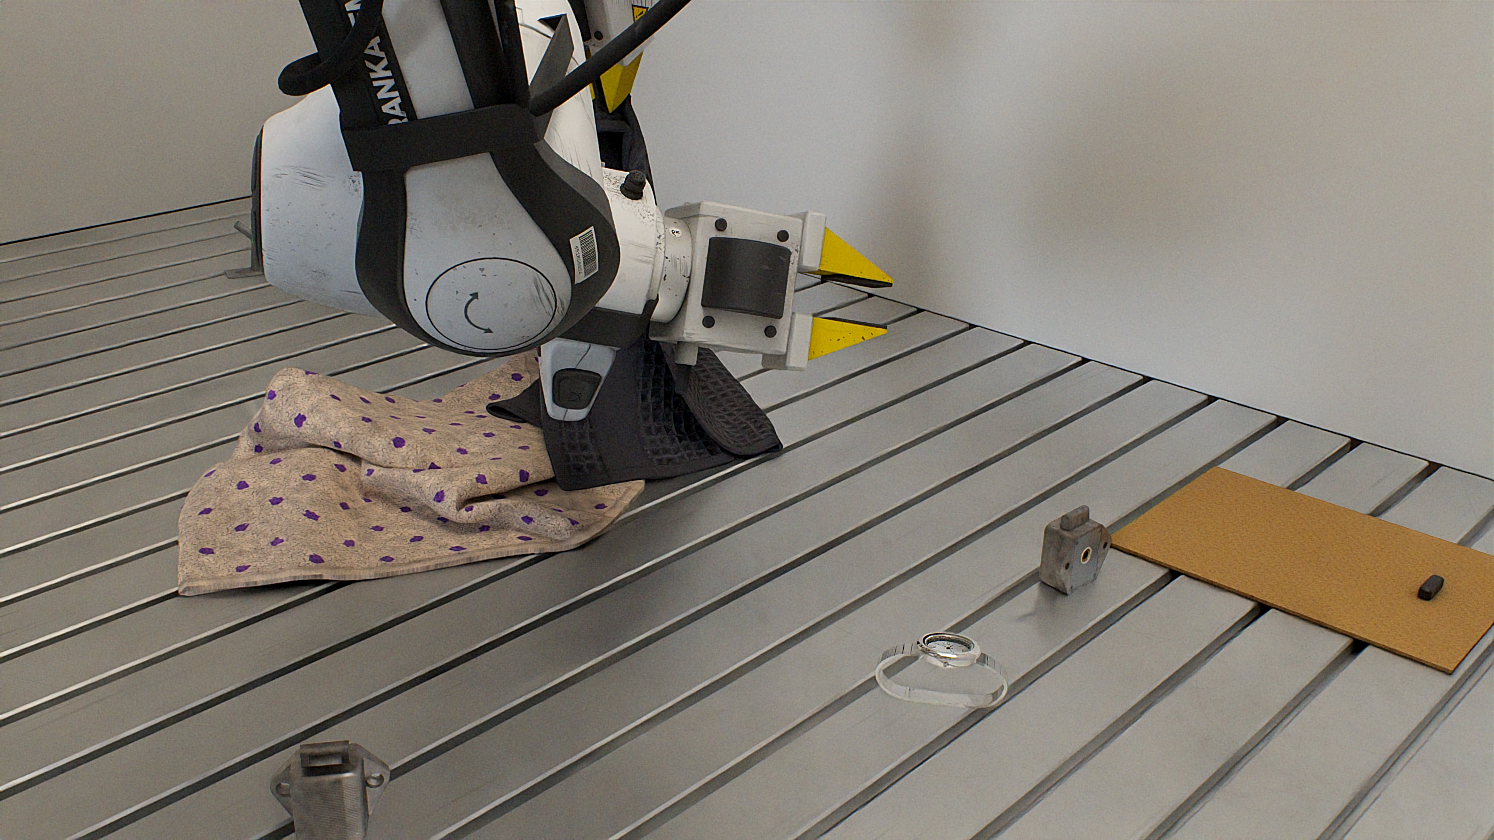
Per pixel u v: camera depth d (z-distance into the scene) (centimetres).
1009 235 128.8
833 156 139.8
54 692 77.9
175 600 86.7
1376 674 82.6
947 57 128.0
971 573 92.0
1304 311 112.4
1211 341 118.4
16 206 149.1
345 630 84.1
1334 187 108.2
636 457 103.3
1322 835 70.3
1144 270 120.7
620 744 76.2
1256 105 110.5
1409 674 82.6
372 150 50.1
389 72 48.6
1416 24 101.2
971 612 87.9
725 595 89.1
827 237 75.8
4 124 146.0
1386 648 84.8
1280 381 115.4
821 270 75.9
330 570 88.8
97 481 101.3
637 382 104.4
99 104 152.3
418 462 97.9
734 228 72.2
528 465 98.3
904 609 87.8
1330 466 107.9
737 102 146.2
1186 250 117.7
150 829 68.1
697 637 84.4
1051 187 124.5
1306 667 83.0
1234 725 77.7
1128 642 85.0
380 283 55.0
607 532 95.8
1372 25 103.2
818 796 71.5
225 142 163.8
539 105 49.7
